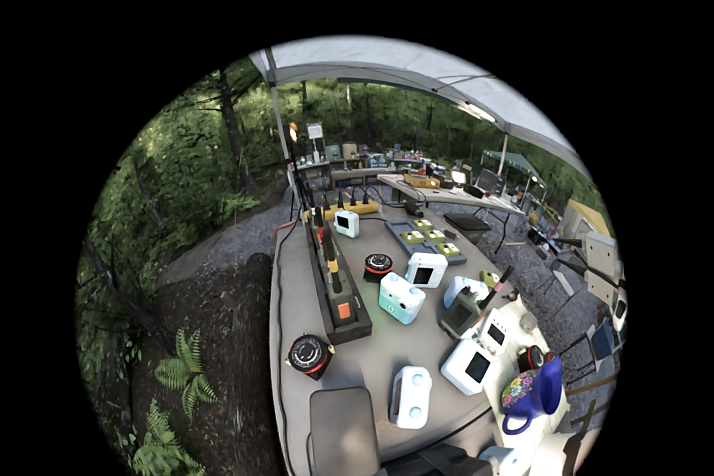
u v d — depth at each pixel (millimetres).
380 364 294
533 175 2078
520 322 295
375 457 121
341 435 138
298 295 404
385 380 276
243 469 440
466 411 221
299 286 422
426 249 459
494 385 234
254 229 2393
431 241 469
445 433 207
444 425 216
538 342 255
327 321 283
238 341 854
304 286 420
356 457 123
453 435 202
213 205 2342
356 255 476
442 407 235
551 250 1851
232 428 565
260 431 617
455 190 991
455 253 422
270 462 541
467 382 213
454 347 295
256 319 1006
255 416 650
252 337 911
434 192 872
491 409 211
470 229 1381
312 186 3173
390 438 218
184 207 1715
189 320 1360
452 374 233
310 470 182
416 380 187
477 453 167
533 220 1516
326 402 158
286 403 262
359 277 422
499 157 3067
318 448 130
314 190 3124
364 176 2943
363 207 621
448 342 303
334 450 128
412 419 165
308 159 2609
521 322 292
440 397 246
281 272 463
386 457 199
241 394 678
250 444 539
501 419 190
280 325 354
